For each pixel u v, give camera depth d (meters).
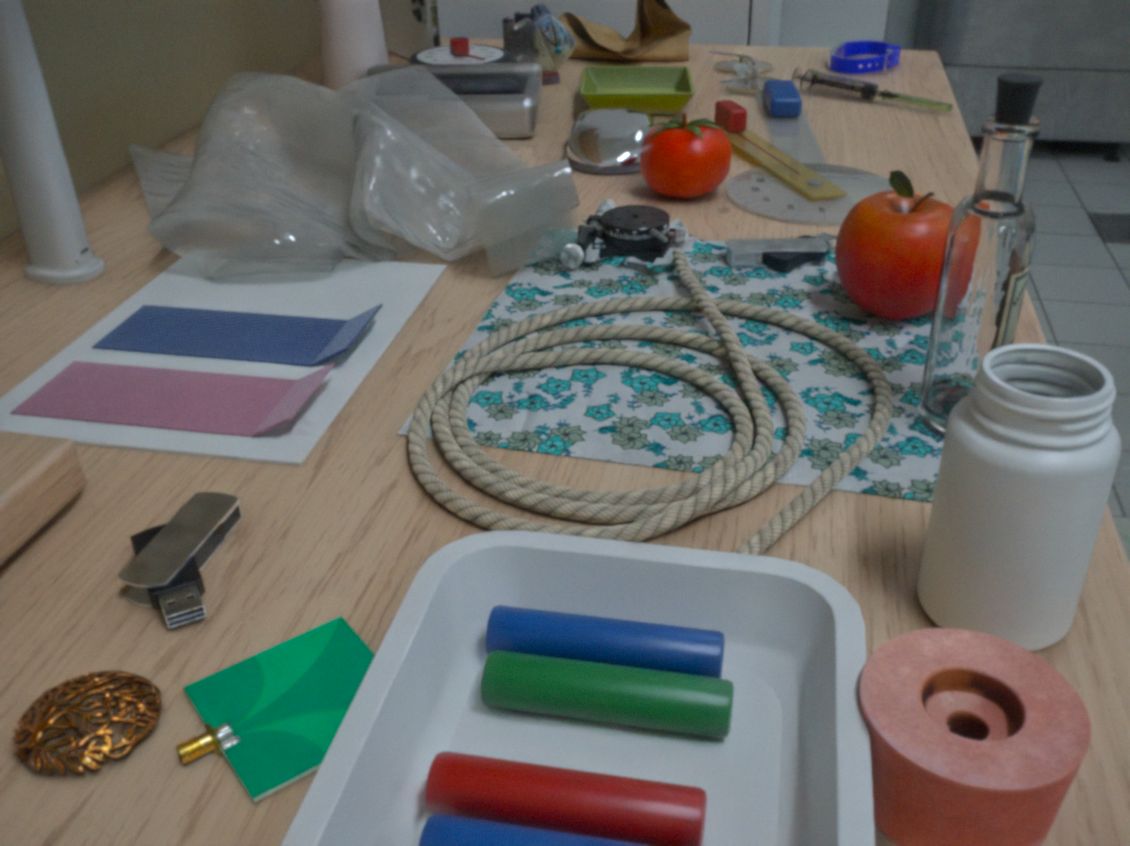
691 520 0.400
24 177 0.565
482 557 0.340
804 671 0.322
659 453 0.437
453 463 0.426
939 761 0.260
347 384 0.488
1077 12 2.910
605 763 0.300
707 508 0.392
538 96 0.835
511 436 0.450
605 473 0.427
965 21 2.975
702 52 1.034
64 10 0.691
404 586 0.370
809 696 0.313
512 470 0.430
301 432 0.453
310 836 0.248
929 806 0.264
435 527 0.399
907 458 0.431
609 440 0.446
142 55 0.777
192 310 0.554
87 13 0.713
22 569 0.381
